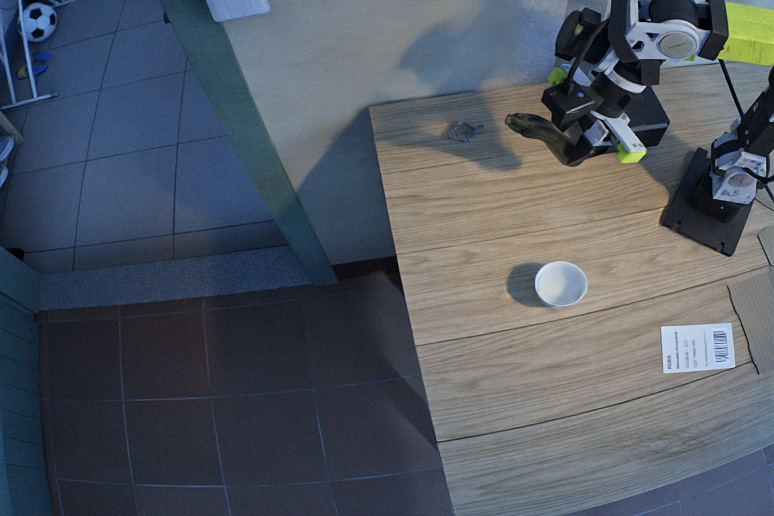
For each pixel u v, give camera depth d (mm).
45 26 2303
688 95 1010
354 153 1136
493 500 631
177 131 2040
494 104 998
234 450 1392
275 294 1678
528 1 857
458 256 838
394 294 1679
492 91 1015
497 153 940
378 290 1686
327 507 1303
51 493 1235
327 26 832
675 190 894
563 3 871
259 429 1433
